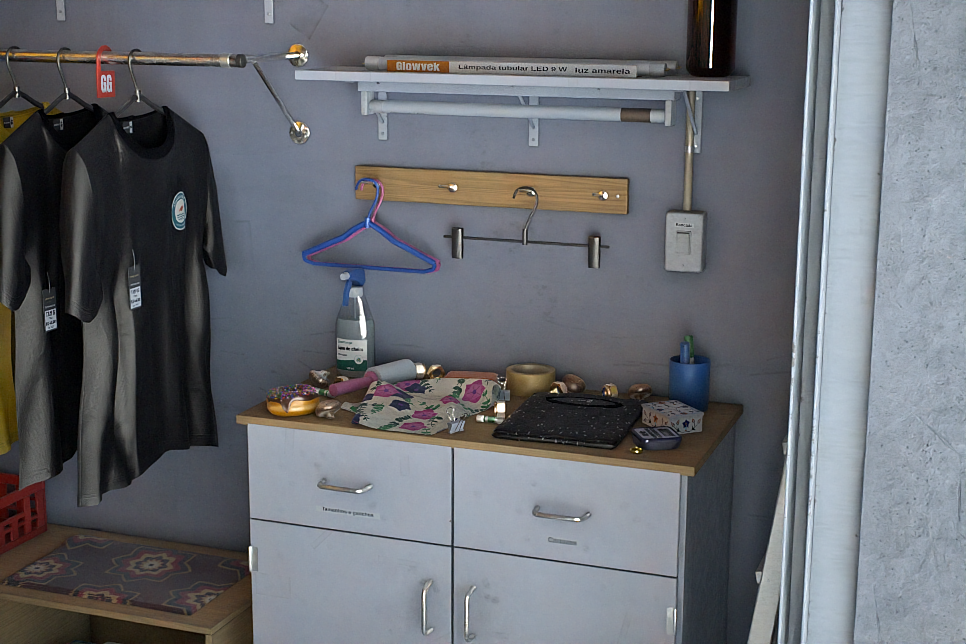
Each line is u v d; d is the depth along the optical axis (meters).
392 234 3.142
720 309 2.970
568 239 3.051
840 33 1.770
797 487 1.931
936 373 1.783
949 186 1.737
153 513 3.540
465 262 3.140
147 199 2.999
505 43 3.017
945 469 1.801
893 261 1.775
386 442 2.785
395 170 3.139
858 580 1.865
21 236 2.898
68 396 3.100
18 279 2.903
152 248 3.043
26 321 2.967
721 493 2.919
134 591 3.202
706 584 2.849
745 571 3.058
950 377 1.778
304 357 3.318
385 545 2.829
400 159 3.146
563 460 2.669
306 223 3.252
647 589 2.661
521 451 2.695
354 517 2.840
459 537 2.771
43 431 3.016
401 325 3.220
